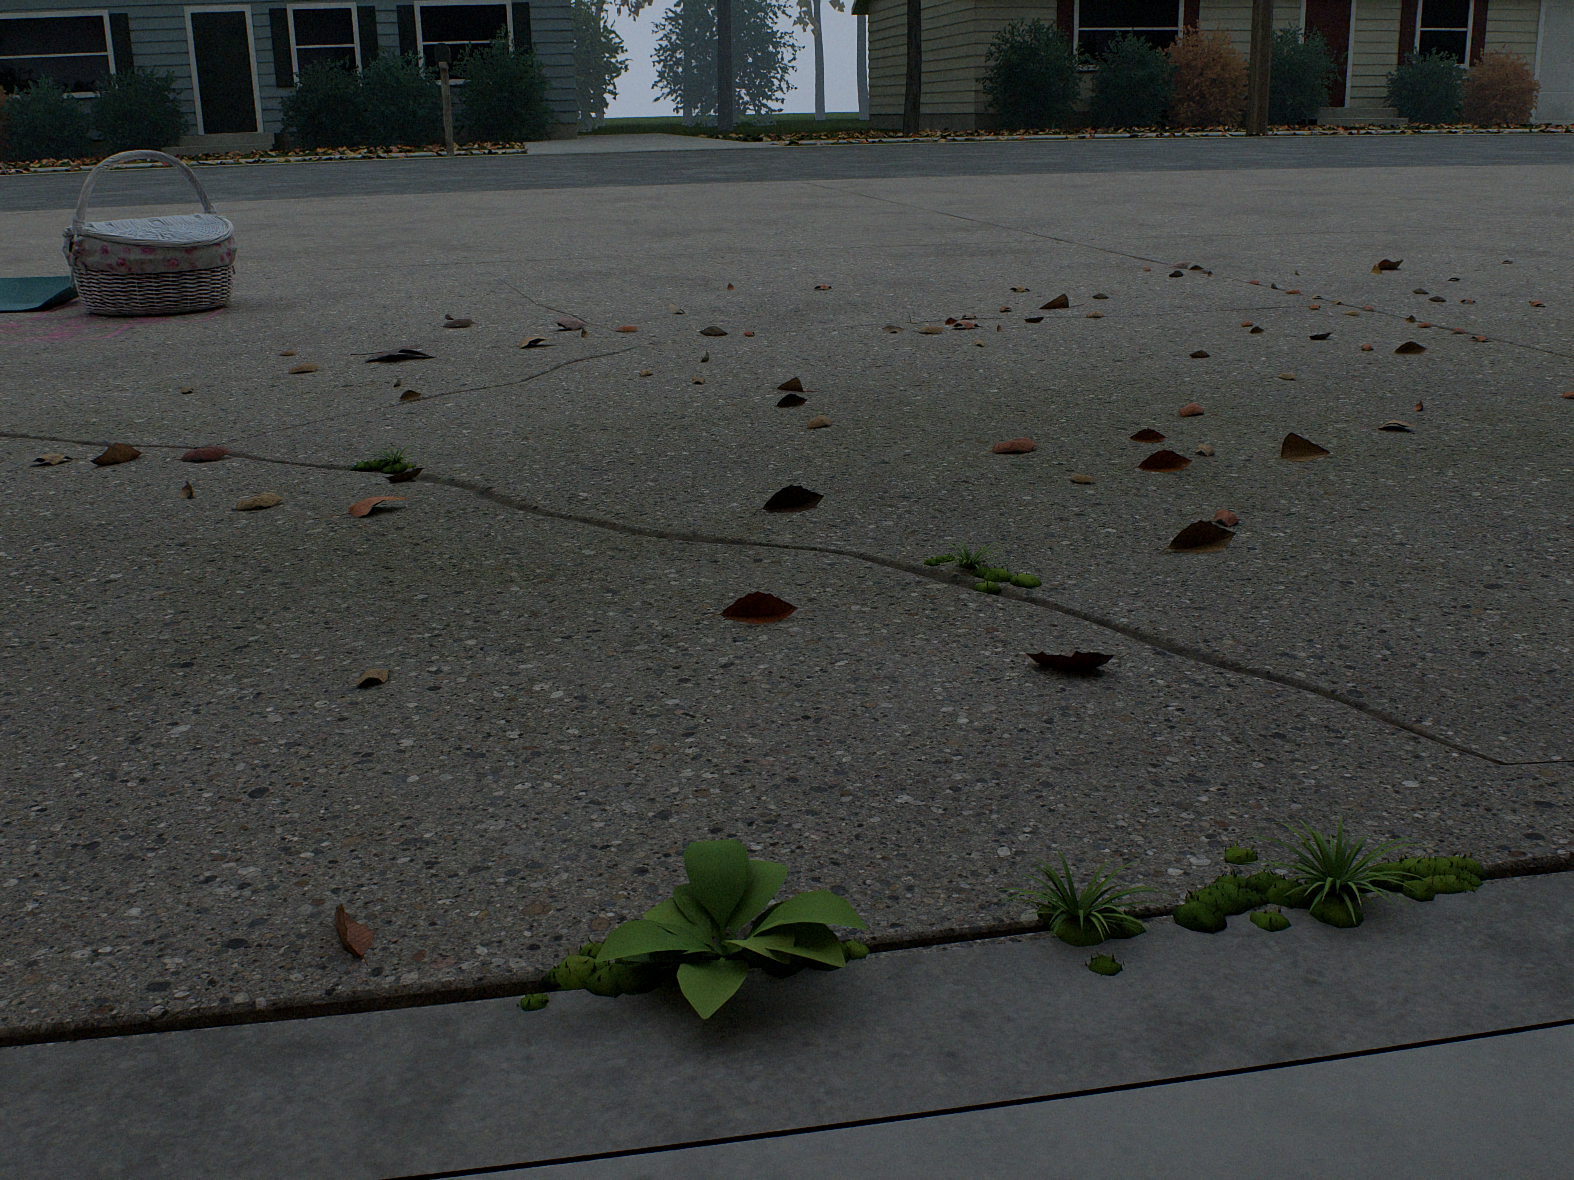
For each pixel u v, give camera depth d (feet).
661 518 5.150
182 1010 2.346
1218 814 2.923
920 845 2.831
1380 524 4.885
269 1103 2.117
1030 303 10.499
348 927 2.580
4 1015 2.334
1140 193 23.251
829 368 8.038
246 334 9.943
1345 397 6.984
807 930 2.360
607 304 10.971
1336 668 3.656
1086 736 3.300
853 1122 2.211
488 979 2.424
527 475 5.810
